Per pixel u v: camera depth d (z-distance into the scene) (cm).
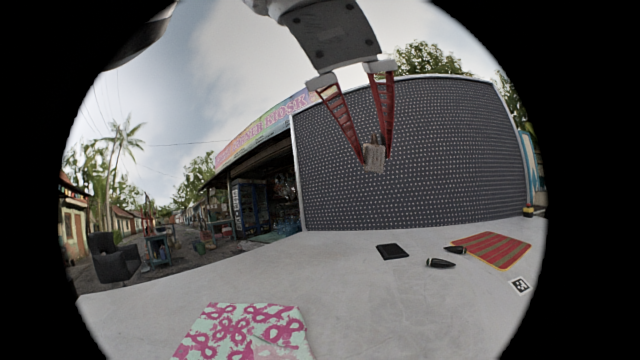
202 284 28.8
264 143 293.0
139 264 80.8
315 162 87.8
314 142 86.3
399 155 58.2
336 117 11.5
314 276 33.1
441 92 31.7
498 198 21.2
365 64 6.6
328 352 11.2
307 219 96.2
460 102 25.4
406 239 45.8
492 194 24.5
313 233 86.2
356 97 64.6
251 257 51.8
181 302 19.0
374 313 16.4
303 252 53.0
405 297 17.4
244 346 12.0
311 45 5.2
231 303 22.2
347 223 80.1
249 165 415.1
